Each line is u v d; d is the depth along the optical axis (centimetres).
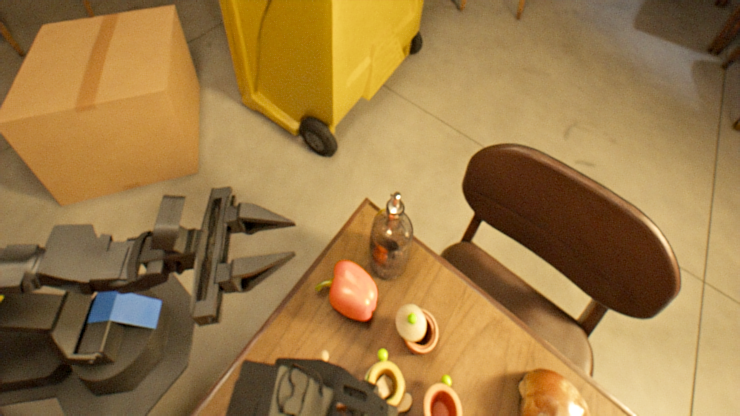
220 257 50.4
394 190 167.8
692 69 227.9
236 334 128.9
